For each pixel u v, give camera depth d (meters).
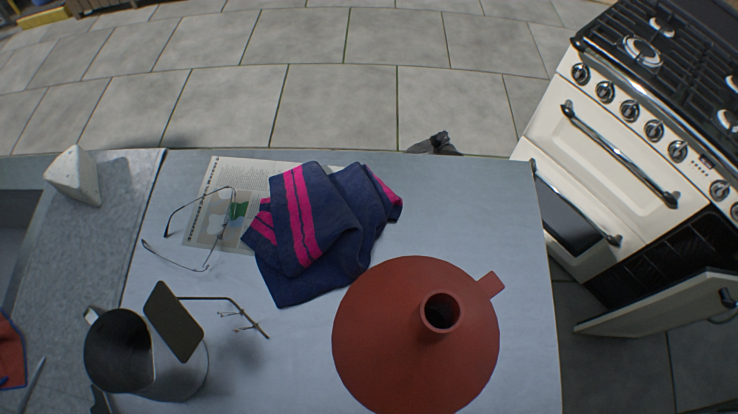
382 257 0.517
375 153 0.596
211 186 0.569
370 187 0.531
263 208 0.540
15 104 1.910
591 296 1.342
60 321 0.460
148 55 2.026
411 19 2.123
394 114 1.752
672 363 1.197
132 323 0.401
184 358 0.332
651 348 1.232
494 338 0.418
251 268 0.509
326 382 0.441
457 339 0.372
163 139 1.703
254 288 0.496
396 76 1.884
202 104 1.803
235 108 1.782
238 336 0.466
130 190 0.564
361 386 0.394
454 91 1.829
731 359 1.176
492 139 1.689
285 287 0.488
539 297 0.488
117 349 0.391
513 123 1.738
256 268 0.509
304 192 0.534
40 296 0.476
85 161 0.540
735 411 0.892
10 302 0.472
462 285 0.434
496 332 0.424
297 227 0.504
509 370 0.444
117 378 0.367
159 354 0.344
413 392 0.373
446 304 0.334
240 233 0.533
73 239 0.522
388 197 0.528
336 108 1.770
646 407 1.128
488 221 0.541
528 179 0.576
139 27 2.189
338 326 0.429
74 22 2.325
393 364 0.373
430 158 0.592
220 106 1.792
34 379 0.411
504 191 0.565
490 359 0.405
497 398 0.429
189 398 0.426
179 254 0.517
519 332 0.467
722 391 1.118
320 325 0.474
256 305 0.485
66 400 0.408
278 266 0.493
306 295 0.481
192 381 0.407
